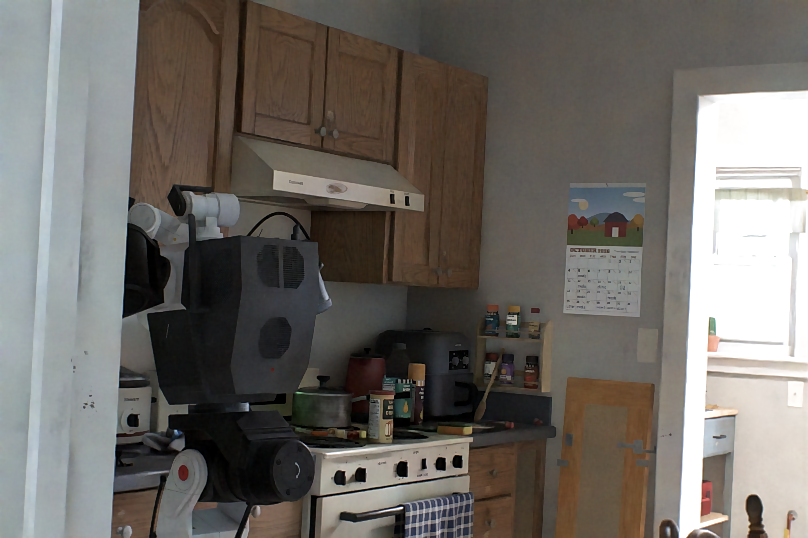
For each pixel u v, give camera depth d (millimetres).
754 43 4430
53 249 1094
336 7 4696
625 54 4674
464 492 4200
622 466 4558
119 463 3203
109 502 1170
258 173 3761
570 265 4743
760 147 6298
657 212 4585
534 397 4781
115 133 1163
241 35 3827
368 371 4553
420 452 4001
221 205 2716
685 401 4492
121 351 3897
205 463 2590
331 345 4728
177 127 3597
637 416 4549
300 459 2543
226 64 3748
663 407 4523
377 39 4904
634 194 4627
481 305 4937
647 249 4599
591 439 4629
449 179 4724
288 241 2600
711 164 4621
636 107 4644
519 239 4865
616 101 4685
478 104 4878
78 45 1110
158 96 3535
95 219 1147
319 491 3602
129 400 3497
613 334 4652
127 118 1174
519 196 4873
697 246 4538
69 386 1112
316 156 4062
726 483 6271
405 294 5102
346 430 4235
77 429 1137
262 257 2547
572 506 4637
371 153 4332
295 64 4001
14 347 1080
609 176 4686
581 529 4610
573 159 4764
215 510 2752
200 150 3673
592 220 4707
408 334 4716
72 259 1111
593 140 4725
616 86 4687
